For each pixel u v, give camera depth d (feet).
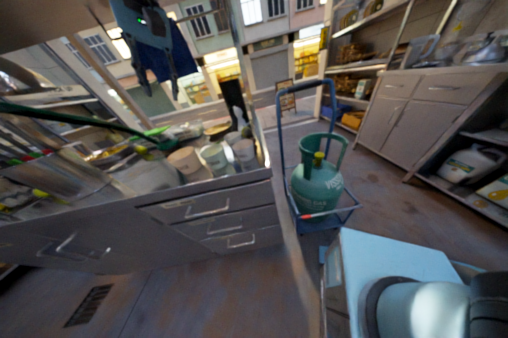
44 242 1.404
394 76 3.131
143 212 1.233
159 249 1.938
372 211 3.048
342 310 0.928
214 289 2.477
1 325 2.728
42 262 1.772
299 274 2.396
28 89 1.454
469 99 2.122
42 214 1.076
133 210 1.188
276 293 2.254
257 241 2.203
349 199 3.424
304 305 2.073
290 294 2.208
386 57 3.996
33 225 1.112
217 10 1.396
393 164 4.094
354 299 0.825
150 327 2.235
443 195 3.008
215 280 2.590
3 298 3.192
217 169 1.079
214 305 2.294
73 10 1.145
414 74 2.674
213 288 2.492
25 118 4.810
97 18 1.306
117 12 0.677
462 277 0.854
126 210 1.176
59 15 1.159
